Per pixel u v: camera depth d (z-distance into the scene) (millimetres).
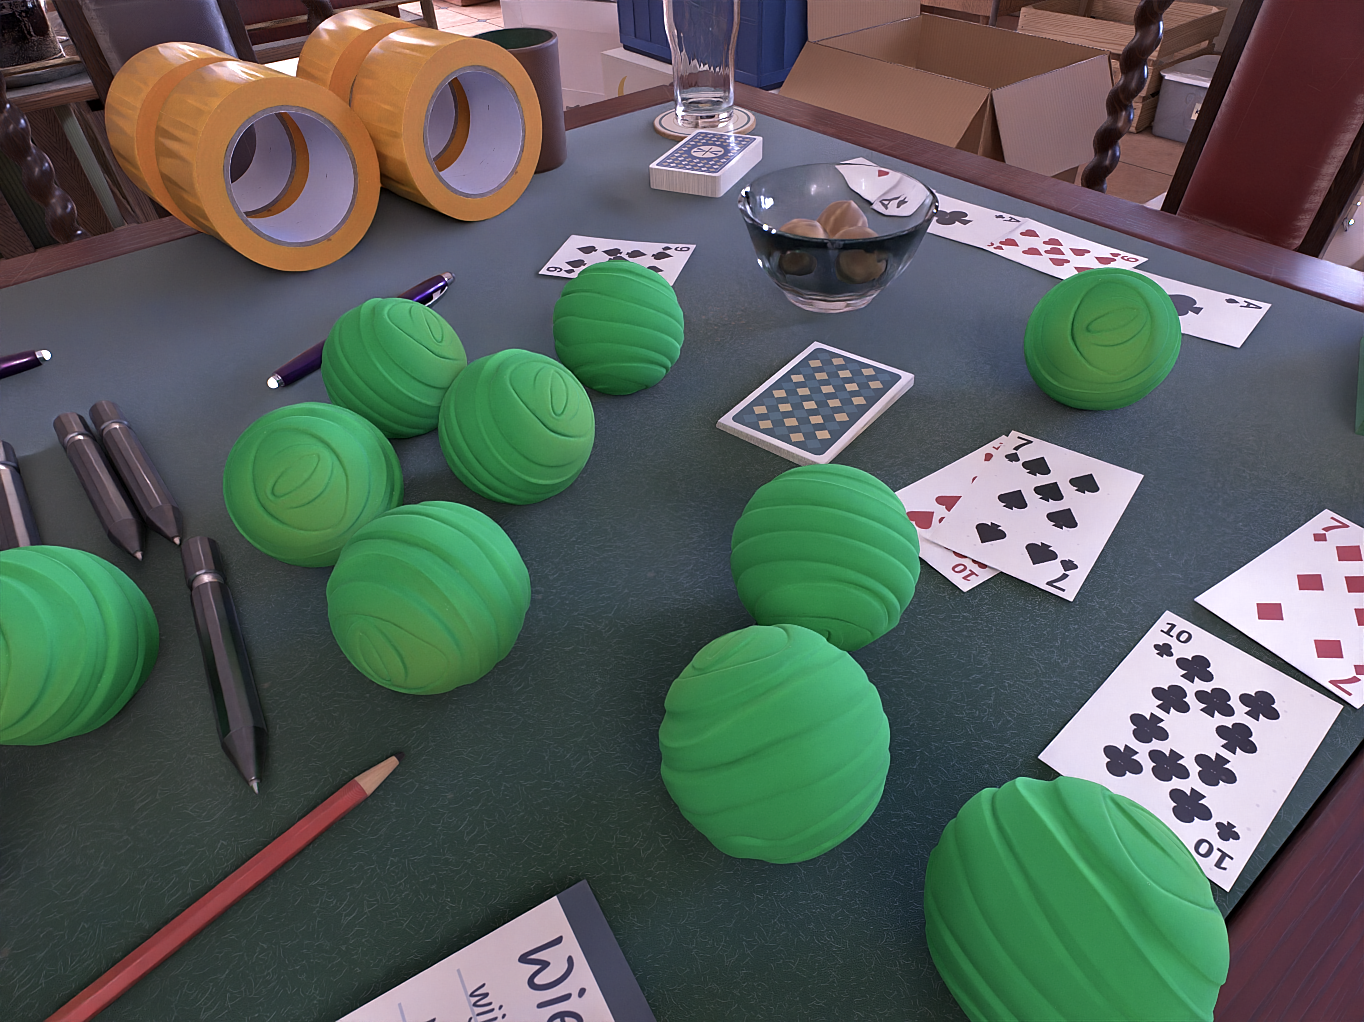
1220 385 412
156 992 224
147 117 514
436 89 529
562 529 353
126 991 224
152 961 225
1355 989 213
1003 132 1261
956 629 305
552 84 629
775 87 1576
